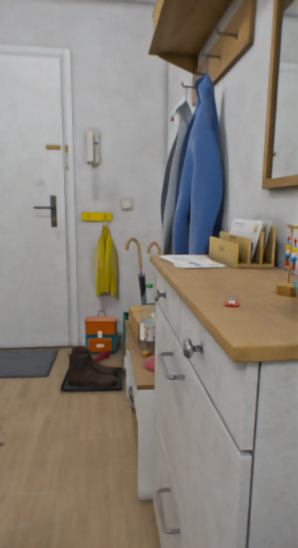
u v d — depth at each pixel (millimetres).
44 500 1417
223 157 1473
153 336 1637
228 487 509
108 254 2769
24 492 1455
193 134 1451
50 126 2627
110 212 2819
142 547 1227
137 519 1336
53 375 2456
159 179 2819
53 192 2713
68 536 1264
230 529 503
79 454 1681
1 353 2793
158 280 1149
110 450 1711
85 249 2847
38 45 2547
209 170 1414
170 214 1820
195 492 701
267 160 1033
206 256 1180
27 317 2861
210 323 512
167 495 1030
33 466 1600
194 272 890
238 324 499
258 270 930
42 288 2834
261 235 954
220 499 546
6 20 2495
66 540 1249
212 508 588
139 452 1383
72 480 1521
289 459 470
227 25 1351
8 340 2876
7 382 2351
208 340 599
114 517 1344
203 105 1432
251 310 568
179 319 832
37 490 1466
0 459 1641
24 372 2481
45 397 2174
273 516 484
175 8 1406
